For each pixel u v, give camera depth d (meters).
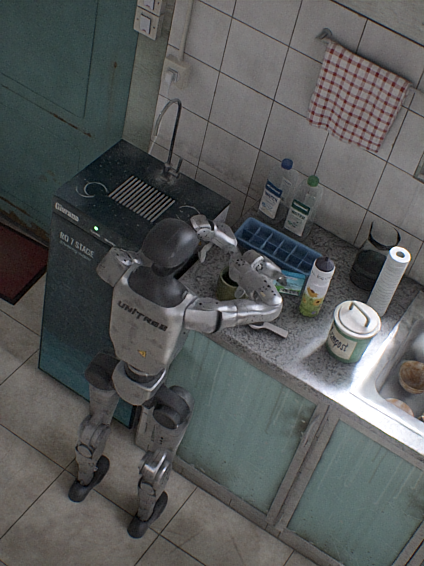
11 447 3.406
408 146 2.857
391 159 2.916
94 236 2.979
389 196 2.997
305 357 2.830
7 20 3.479
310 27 2.808
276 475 3.125
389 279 2.871
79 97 3.504
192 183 3.119
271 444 3.047
